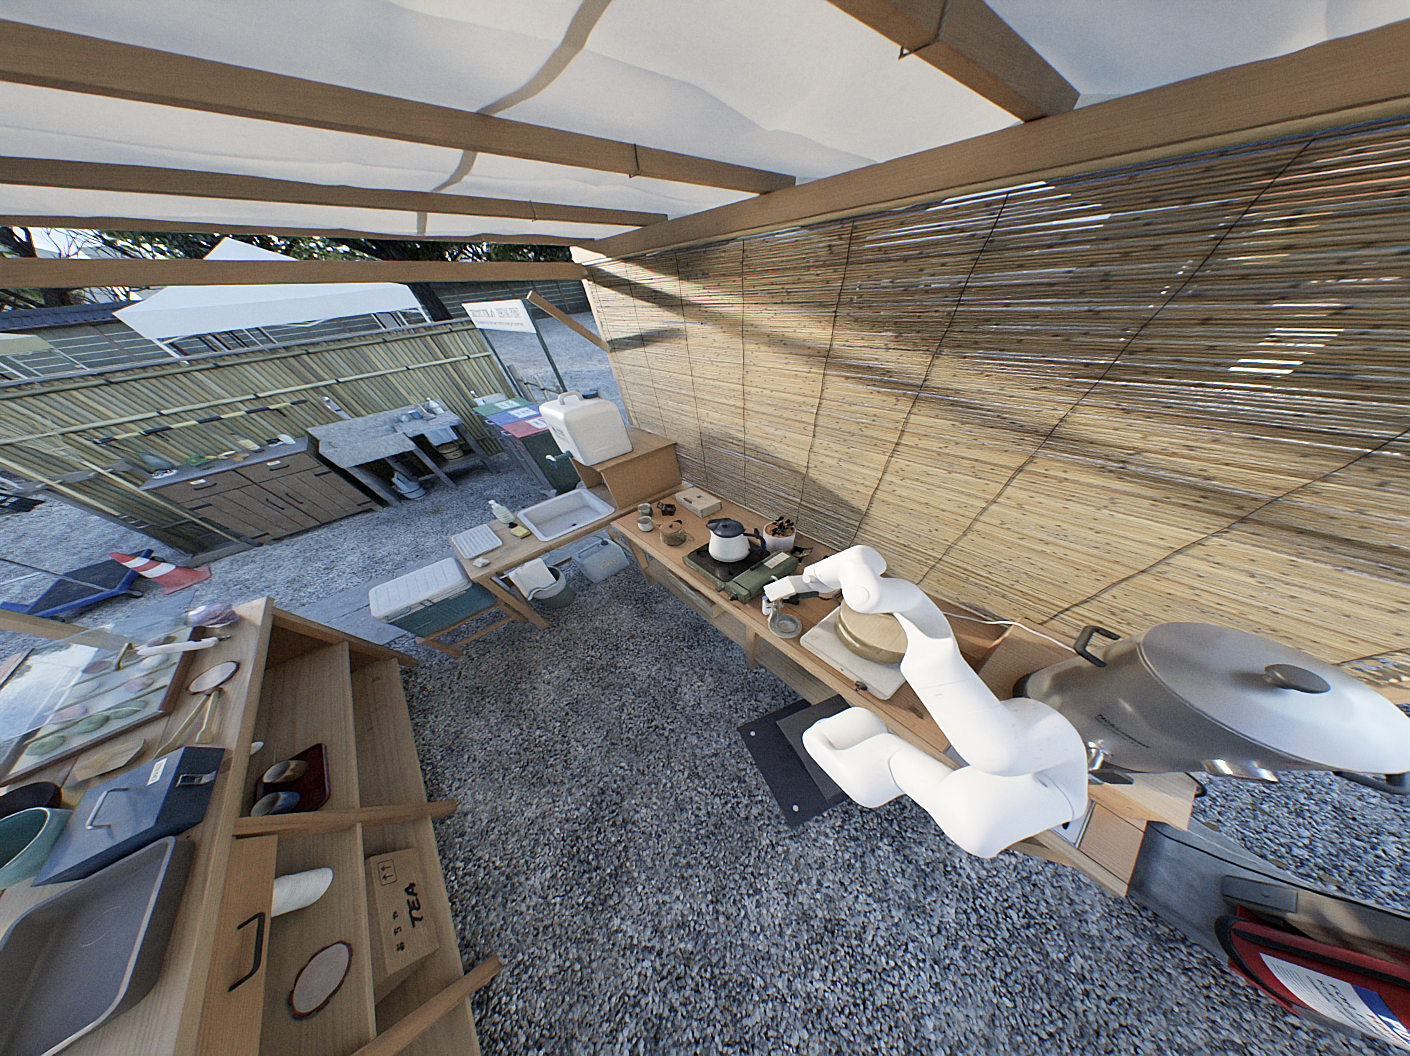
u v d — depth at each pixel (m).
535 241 1.201
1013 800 0.401
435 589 1.534
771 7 0.286
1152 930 0.941
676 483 1.880
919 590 0.565
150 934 0.560
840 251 0.684
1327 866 0.994
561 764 1.391
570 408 1.358
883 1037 0.841
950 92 0.421
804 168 0.603
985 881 1.032
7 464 2.143
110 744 0.864
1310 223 0.367
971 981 0.903
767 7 0.286
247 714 0.907
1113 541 0.677
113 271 0.774
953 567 0.991
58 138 0.397
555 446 2.594
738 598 1.143
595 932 1.023
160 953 0.557
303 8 0.253
